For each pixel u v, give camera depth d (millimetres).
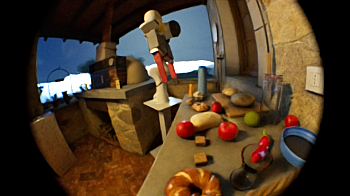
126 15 1739
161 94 974
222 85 1513
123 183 630
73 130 1109
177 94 2094
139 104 1149
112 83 1250
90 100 1146
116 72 1188
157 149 1258
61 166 372
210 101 630
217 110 416
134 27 2315
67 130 964
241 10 892
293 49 169
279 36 233
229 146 219
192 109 528
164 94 982
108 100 1026
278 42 255
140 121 1158
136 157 1083
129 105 962
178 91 2077
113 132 1360
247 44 1032
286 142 127
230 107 447
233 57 1244
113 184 577
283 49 233
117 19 1734
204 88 717
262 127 249
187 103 634
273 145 151
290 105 214
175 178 125
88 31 1444
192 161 194
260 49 432
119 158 1010
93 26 1404
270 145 157
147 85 1330
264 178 82
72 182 326
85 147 1027
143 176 781
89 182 465
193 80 1956
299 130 115
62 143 558
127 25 2185
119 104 1000
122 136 1117
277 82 213
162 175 158
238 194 78
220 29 1223
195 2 1832
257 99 526
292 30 140
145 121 1280
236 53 1219
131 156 1091
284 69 252
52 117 508
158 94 981
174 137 301
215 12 1238
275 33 255
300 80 156
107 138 1375
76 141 1083
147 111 1353
